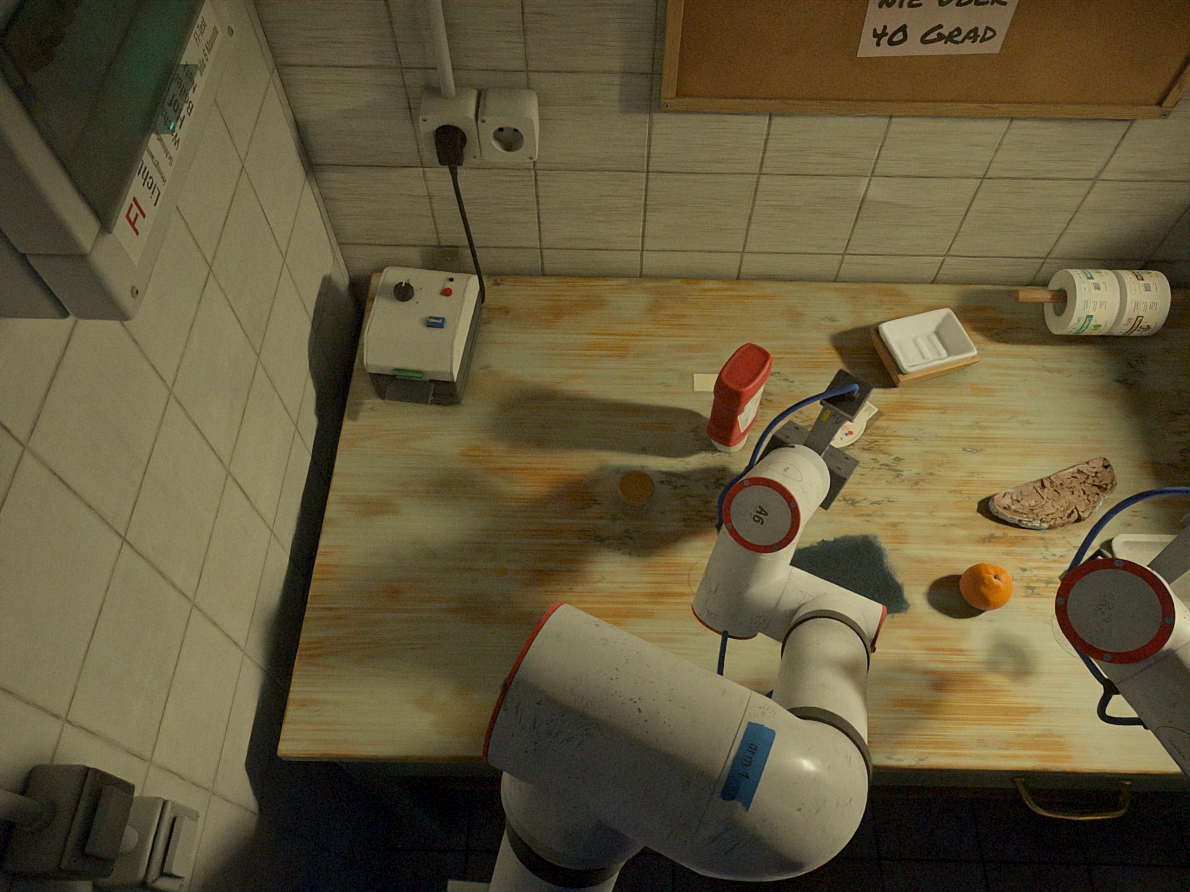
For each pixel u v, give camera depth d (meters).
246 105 0.986
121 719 0.754
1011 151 1.160
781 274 1.366
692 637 1.077
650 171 1.197
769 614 0.919
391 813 1.746
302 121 1.136
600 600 1.099
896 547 1.141
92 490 0.704
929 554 1.136
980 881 1.719
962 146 1.154
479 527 1.148
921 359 1.265
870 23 0.996
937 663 1.064
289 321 1.130
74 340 0.677
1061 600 0.697
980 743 1.018
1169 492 0.735
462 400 1.247
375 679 1.046
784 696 0.679
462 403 1.244
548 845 0.584
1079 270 1.237
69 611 0.677
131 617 0.766
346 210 1.267
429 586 1.106
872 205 1.243
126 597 0.758
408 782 1.349
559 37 1.029
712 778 0.524
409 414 1.234
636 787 0.532
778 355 1.293
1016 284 1.378
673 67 1.042
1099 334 1.256
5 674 0.607
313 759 1.015
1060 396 1.263
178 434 0.843
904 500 1.175
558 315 1.326
